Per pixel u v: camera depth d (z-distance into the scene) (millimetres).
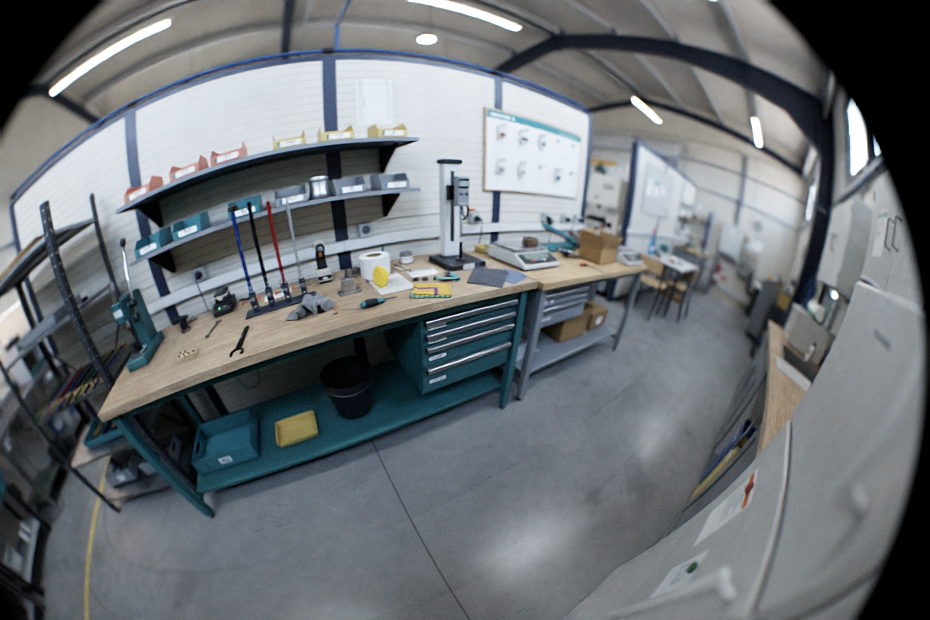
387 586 974
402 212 1557
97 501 896
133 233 790
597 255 1683
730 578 170
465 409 1856
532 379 2087
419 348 1277
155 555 819
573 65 3680
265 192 1119
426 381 1384
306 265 1460
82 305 528
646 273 3565
